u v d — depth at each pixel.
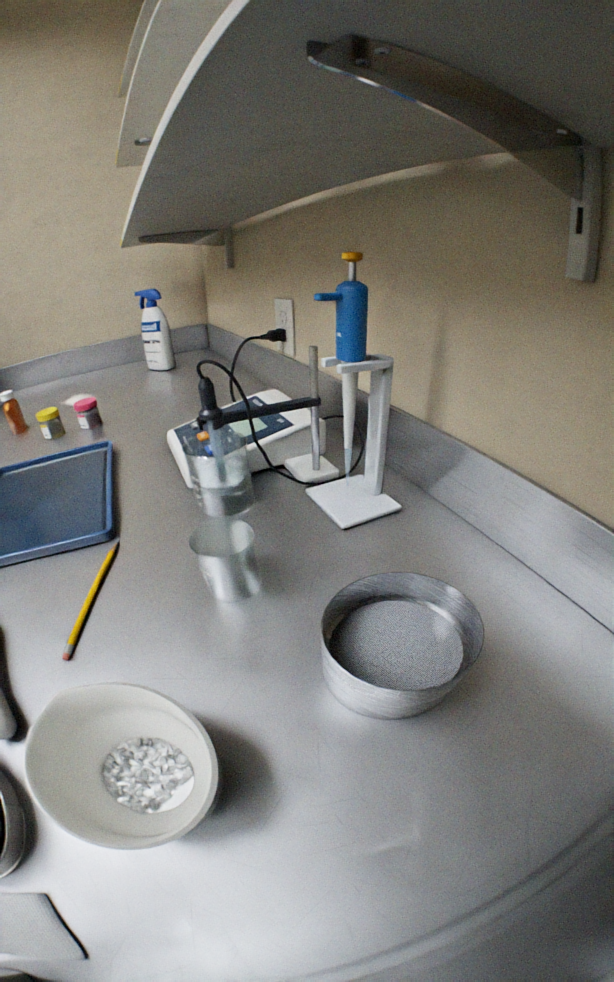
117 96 0.531
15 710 0.208
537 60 0.054
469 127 0.115
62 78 0.381
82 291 0.941
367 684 0.195
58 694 0.178
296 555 0.392
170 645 0.291
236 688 0.259
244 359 0.959
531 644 0.284
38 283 0.850
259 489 0.497
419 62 0.076
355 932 0.081
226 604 0.334
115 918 0.068
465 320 0.343
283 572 0.371
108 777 0.169
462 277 0.321
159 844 0.105
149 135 0.500
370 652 0.249
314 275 0.547
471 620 0.246
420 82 0.090
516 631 0.298
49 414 0.618
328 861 0.136
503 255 0.270
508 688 0.249
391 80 0.086
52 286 0.880
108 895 0.086
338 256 0.474
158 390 0.867
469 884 0.108
